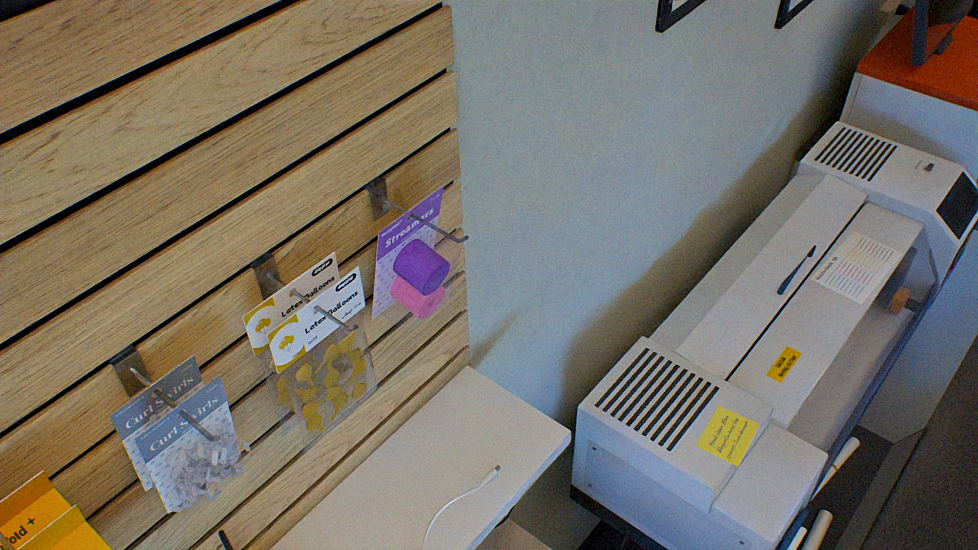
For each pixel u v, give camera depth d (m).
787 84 1.996
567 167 1.286
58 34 0.565
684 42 1.425
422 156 0.946
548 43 1.091
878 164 1.945
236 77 0.696
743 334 1.592
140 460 0.763
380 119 0.862
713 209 1.965
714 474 1.358
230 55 0.682
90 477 0.762
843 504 2.138
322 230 0.866
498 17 0.981
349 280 0.817
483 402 1.205
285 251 0.835
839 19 2.103
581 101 1.230
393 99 0.864
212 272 0.770
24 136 0.579
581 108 1.239
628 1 1.210
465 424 1.178
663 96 1.455
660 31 1.310
